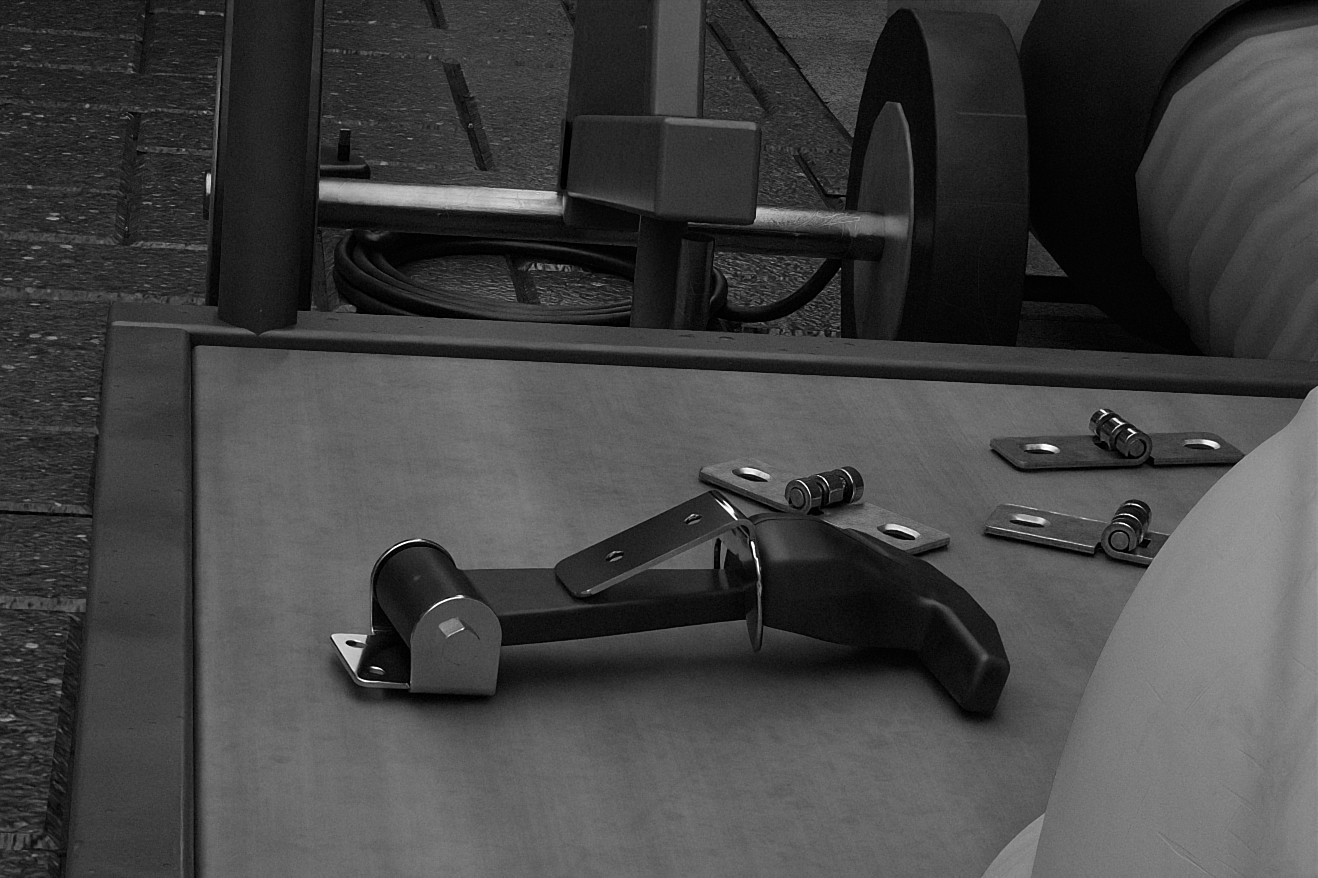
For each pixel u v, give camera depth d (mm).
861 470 932
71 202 1741
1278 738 524
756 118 2097
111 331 976
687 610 768
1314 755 516
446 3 2357
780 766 730
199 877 653
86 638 752
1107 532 876
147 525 822
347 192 1392
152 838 655
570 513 875
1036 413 1000
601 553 770
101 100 1975
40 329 1528
